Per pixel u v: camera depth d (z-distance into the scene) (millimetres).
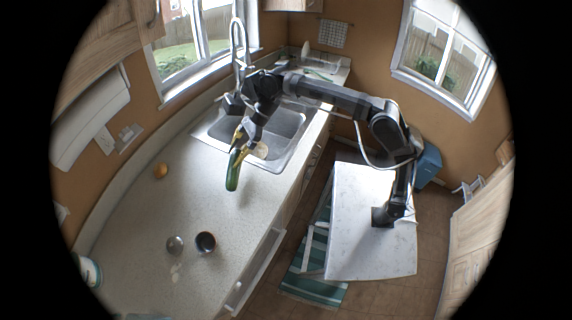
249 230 471
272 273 1096
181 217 480
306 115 820
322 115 828
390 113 268
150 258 367
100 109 210
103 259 291
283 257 1184
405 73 1115
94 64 125
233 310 429
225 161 637
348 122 1759
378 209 494
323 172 1712
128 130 396
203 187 561
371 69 1230
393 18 783
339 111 1720
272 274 1090
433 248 1048
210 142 698
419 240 1148
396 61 1036
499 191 471
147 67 456
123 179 494
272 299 952
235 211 509
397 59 1018
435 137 1258
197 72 808
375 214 504
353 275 397
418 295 766
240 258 414
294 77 353
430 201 1411
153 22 190
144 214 467
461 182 1289
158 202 507
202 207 511
